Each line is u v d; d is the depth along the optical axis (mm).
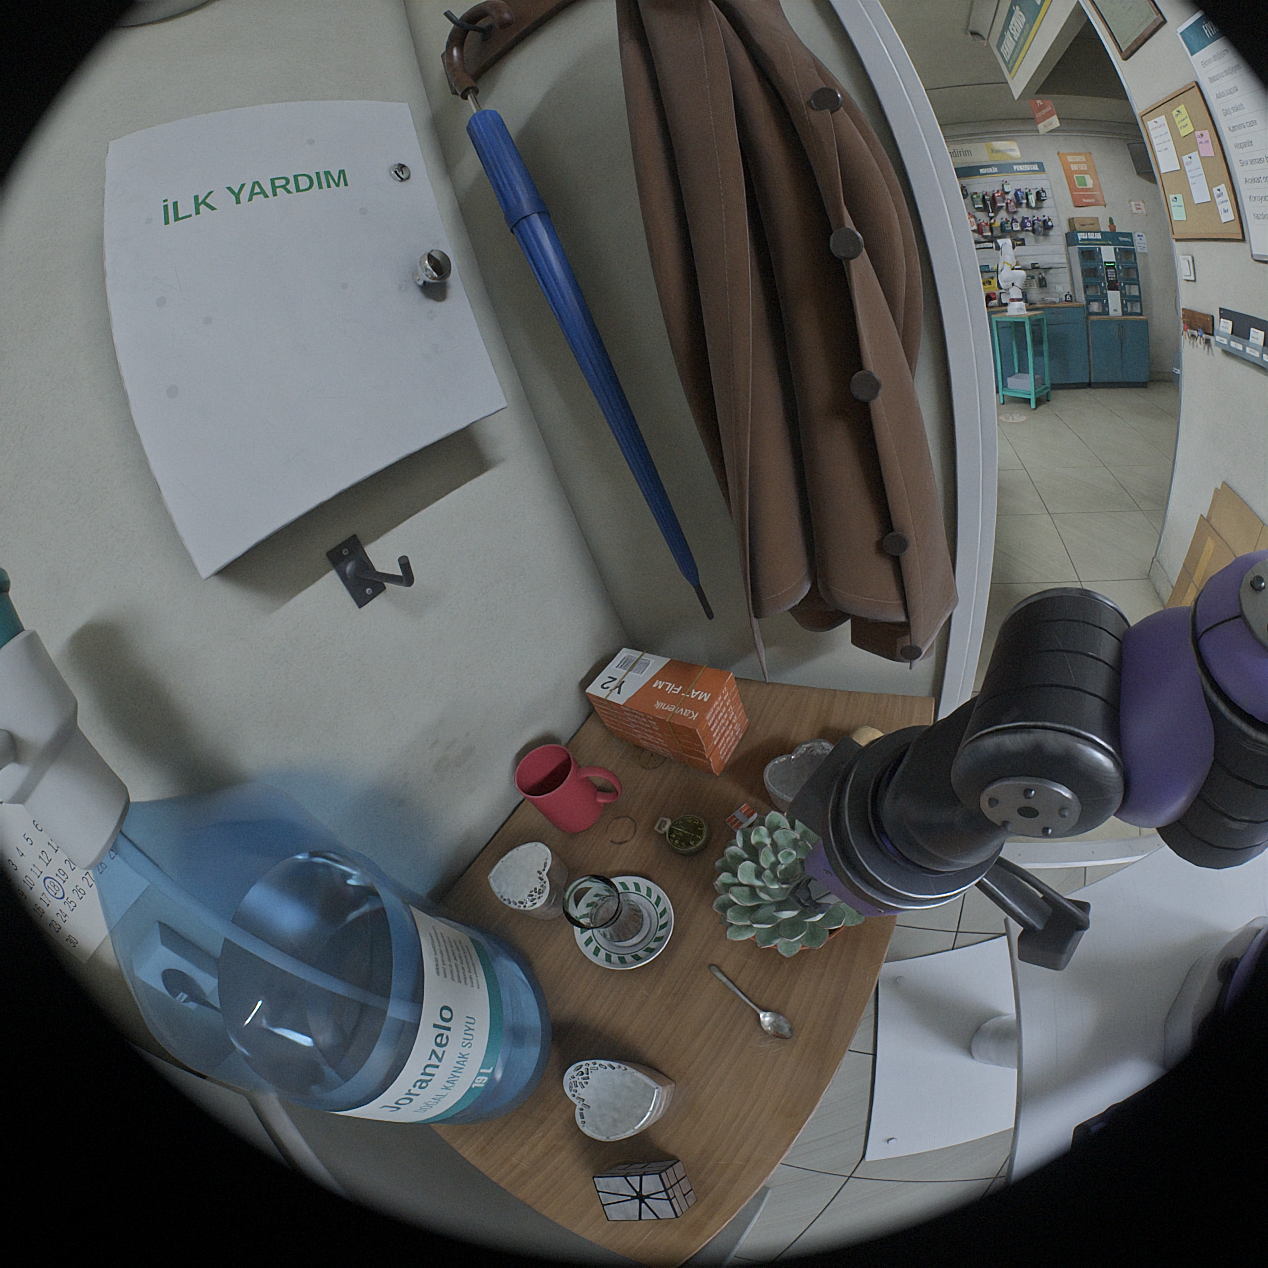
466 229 481
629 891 368
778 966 261
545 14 252
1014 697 59
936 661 481
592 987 273
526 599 583
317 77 232
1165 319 2153
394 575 315
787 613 563
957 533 385
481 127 324
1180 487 834
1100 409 2455
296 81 211
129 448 181
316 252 232
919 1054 318
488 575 532
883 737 130
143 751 162
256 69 156
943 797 78
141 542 194
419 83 358
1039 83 840
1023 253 2828
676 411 489
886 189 212
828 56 214
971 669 452
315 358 248
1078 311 2580
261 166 167
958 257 265
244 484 209
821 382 240
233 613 271
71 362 109
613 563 681
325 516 359
